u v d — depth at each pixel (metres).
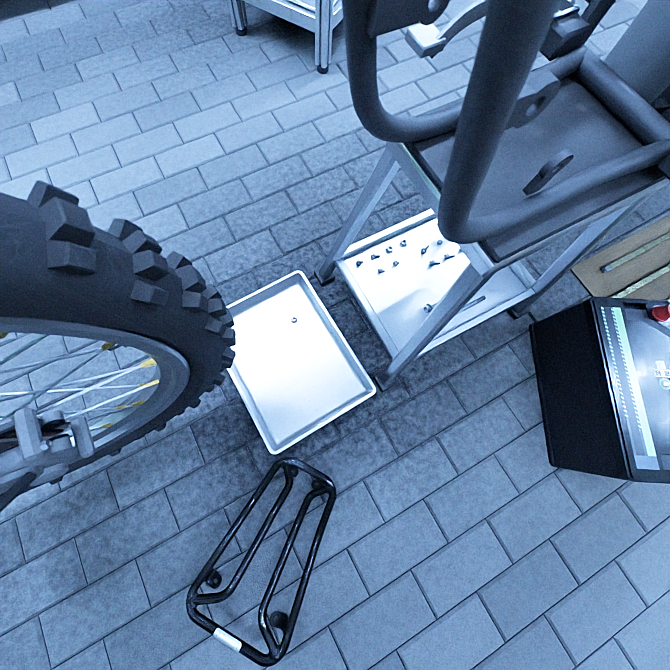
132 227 0.232
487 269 0.339
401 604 0.606
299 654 0.580
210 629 0.536
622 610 0.612
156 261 0.218
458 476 0.680
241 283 0.795
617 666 0.586
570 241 0.854
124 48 1.028
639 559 0.637
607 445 0.558
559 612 0.609
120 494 0.650
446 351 0.756
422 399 0.721
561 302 0.800
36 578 0.605
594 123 0.381
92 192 0.867
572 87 0.398
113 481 0.657
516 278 0.702
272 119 0.954
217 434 0.689
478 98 0.140
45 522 0.633
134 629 0.585
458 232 0.255
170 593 0.603
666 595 0.623
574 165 0.362
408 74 1.025
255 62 1.024
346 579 0.616
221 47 1.041
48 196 0.173
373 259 0.708
